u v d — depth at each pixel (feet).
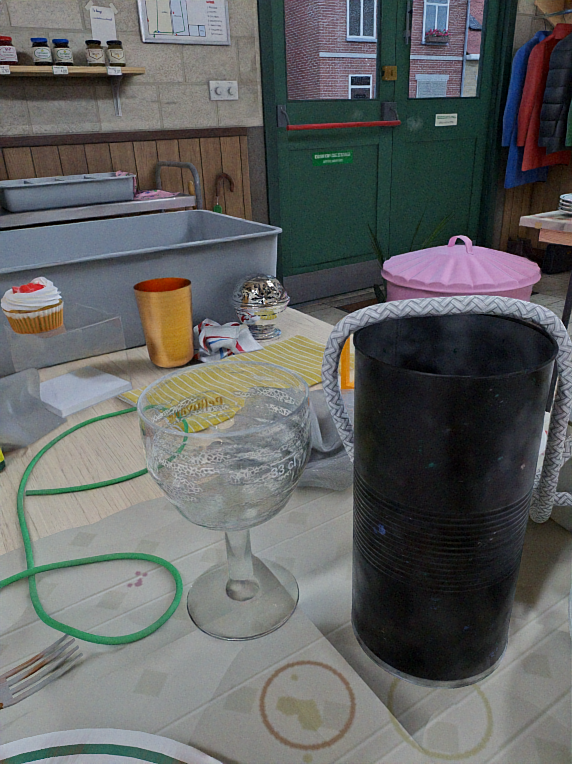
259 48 9.414
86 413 2.223
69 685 1.123
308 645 1.187
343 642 1.190
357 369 0.959
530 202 14.395
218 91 9.171
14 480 1.808
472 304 0.946
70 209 7.077
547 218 5.955
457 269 5.411
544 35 11.984
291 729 1.023
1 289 2.440
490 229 13.897
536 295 11.795
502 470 0.888
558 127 11.699
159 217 3.819
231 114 9.521
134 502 1.674
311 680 1.112
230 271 2.969
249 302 2.759
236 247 2.932
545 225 5.886
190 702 1.079
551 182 13.815
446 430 0.855
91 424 2.136
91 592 1.349
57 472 1.841
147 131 8.831
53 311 2.113
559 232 5.903
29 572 1.379
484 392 0.822
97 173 8.318
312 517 1.574
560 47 11.101
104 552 1.477
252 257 3.003
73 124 8.304
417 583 0.993
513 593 1.067
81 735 0.950
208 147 9.467
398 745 0.989
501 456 0.875
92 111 8.381
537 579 1.329
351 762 0.966
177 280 2.622
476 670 1.077
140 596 1.332
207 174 9.611
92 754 0.927
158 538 1.519
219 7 8.827
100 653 1.190
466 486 0.890
